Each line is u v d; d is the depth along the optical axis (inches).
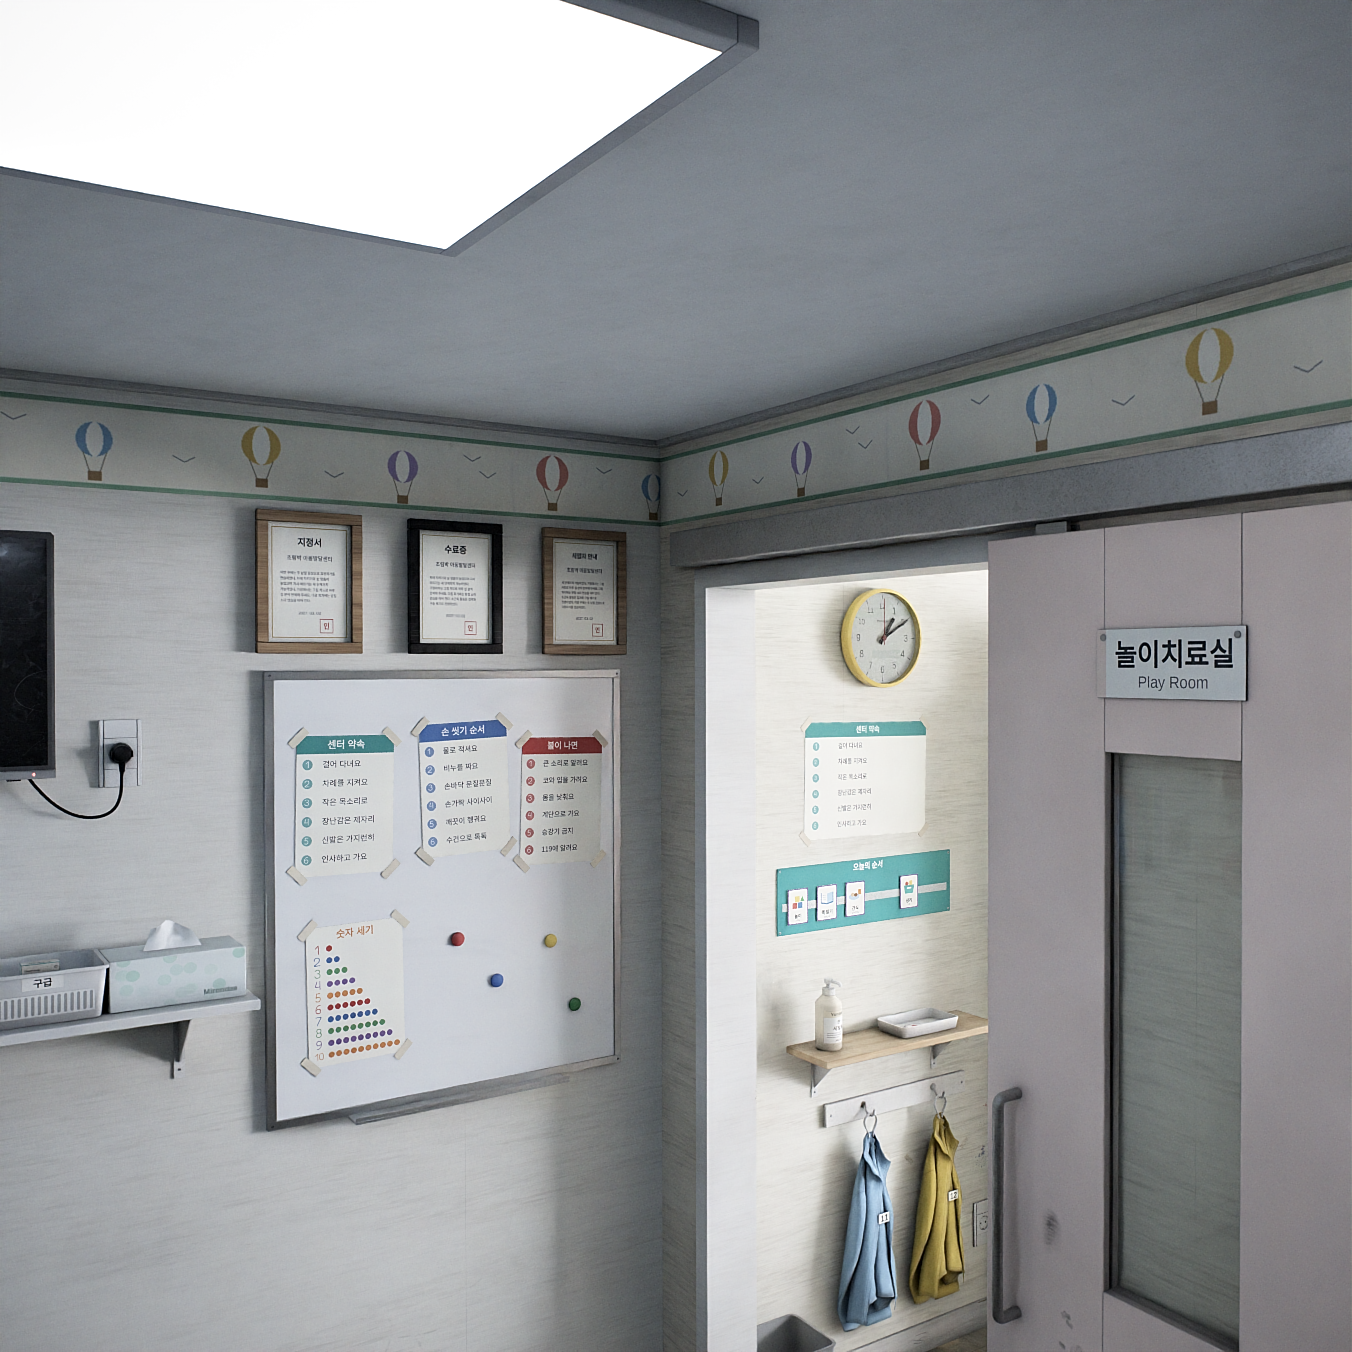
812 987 126.85
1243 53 42.13
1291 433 62.59
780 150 50.19
